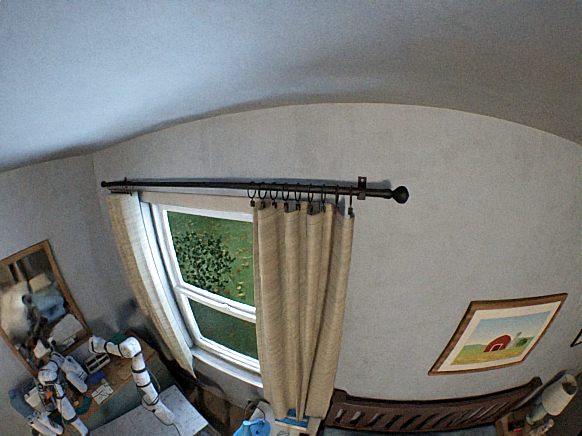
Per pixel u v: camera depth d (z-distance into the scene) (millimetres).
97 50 112
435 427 616
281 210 557
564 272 278
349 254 440
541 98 132
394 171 495
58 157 744
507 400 379
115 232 846
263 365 808
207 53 195
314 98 459
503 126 334
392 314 601
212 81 298
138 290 975
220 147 662
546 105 140
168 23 117
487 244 428
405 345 613
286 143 580
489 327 449
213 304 1033
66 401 323
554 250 304
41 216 734
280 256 579
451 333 531
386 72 254
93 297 1098
